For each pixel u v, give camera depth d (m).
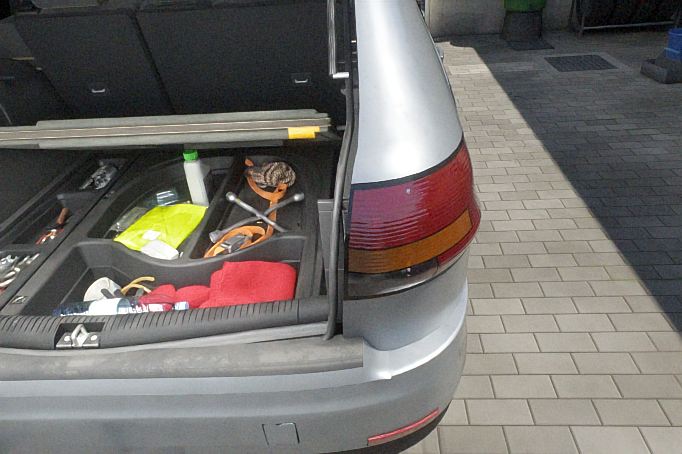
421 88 1.064
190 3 1.644
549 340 1.856
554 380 1.704
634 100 3.857
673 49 4.442
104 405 1.046
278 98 1.876
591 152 3.152
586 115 3.669
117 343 1.062
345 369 1.001
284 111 1.346
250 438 1.075
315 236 1.437
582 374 1.718
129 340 1.063
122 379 1.019
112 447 1.110
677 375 1.693
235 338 1.065
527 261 2.262
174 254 1.488
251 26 1.660
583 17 5.403
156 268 1.388
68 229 1.567
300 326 1.075
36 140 1.399
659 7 5.271
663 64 4.258
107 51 1.743
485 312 2.002
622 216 2.521
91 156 2.066
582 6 5.658
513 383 1.704
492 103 4.011
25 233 1.615
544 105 3.897
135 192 1.815
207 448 1.100
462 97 4.179
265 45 1.711
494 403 1.641
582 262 2.231
